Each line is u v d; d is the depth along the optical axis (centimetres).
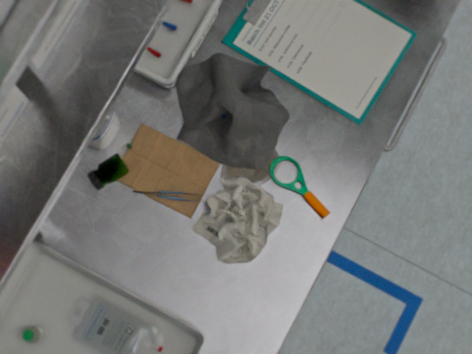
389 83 157.6
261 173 154.2
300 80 157.4
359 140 155.4
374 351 235.1
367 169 154.2
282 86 157.6
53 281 150.1
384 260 240.4
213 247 151.4
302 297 149.5
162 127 156.1
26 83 103.8
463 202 243.7
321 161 154.6
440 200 243.9
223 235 149.5
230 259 150.0
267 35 159.3
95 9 105.7
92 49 104.6
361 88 157.0
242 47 158.8
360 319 237.0
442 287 238.7
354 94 156.8
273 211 151.7
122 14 105.6
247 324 148.6
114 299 149.3
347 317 237.1
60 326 148.4
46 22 72.1
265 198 149.7
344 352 235.1
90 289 149.7
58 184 101.1
